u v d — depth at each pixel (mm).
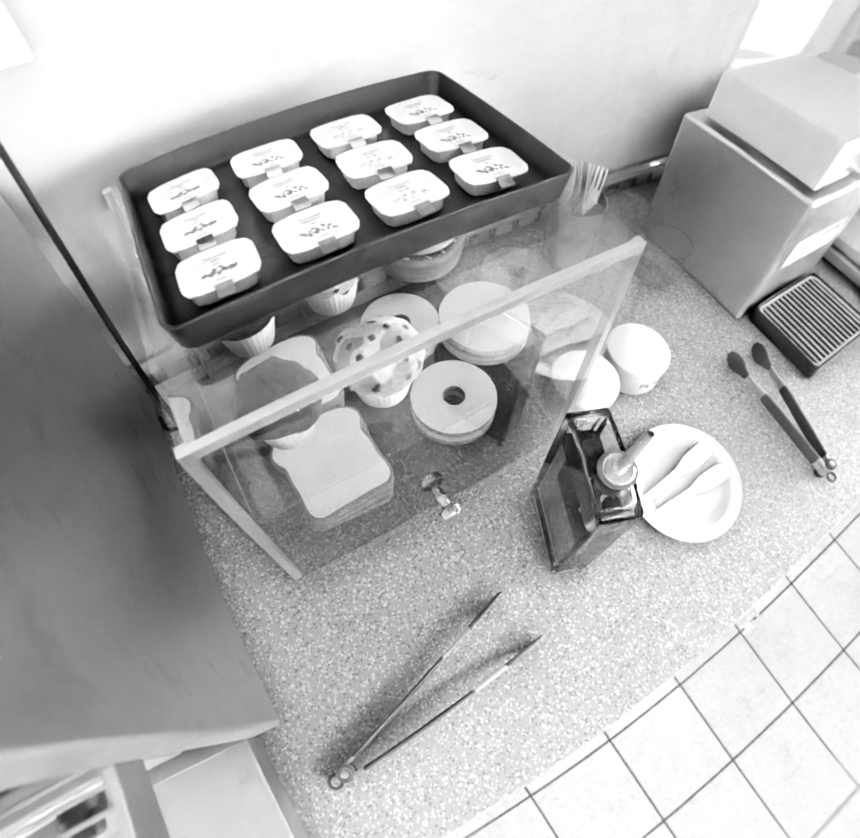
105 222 451
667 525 544
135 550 333
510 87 575
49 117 352
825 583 1365
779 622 1315
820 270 771
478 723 457
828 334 693
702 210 670
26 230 409
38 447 256
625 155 788
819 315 684
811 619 1313
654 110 730
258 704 409
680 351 677
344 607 515
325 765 436
